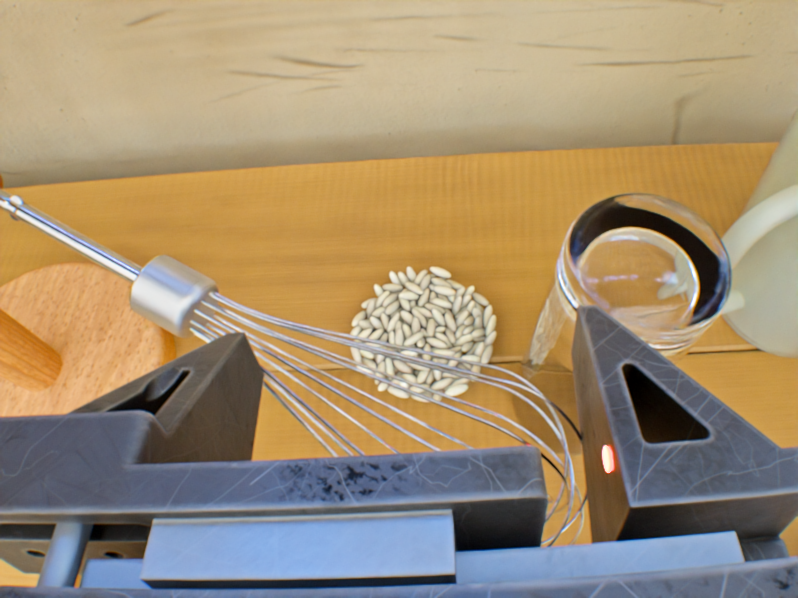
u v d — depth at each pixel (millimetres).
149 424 89
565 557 76
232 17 355
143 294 147
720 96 414
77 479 82
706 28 362
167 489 80
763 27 359
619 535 104
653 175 402
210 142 454
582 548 76
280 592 69
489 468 77
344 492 77
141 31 361
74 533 82
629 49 379
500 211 398
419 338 348
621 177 403
